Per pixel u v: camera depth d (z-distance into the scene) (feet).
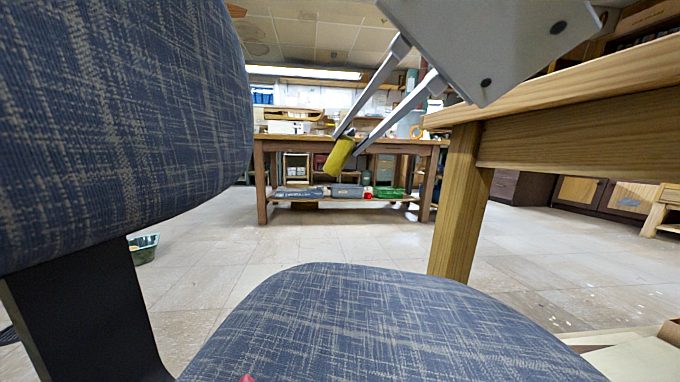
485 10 0.353
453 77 0.442
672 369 1.312
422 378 0.529
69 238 0.313
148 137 0.425
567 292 2.945
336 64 11.616
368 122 12.821
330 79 12.031
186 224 5.209
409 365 0.559
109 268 0.511
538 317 2.469
